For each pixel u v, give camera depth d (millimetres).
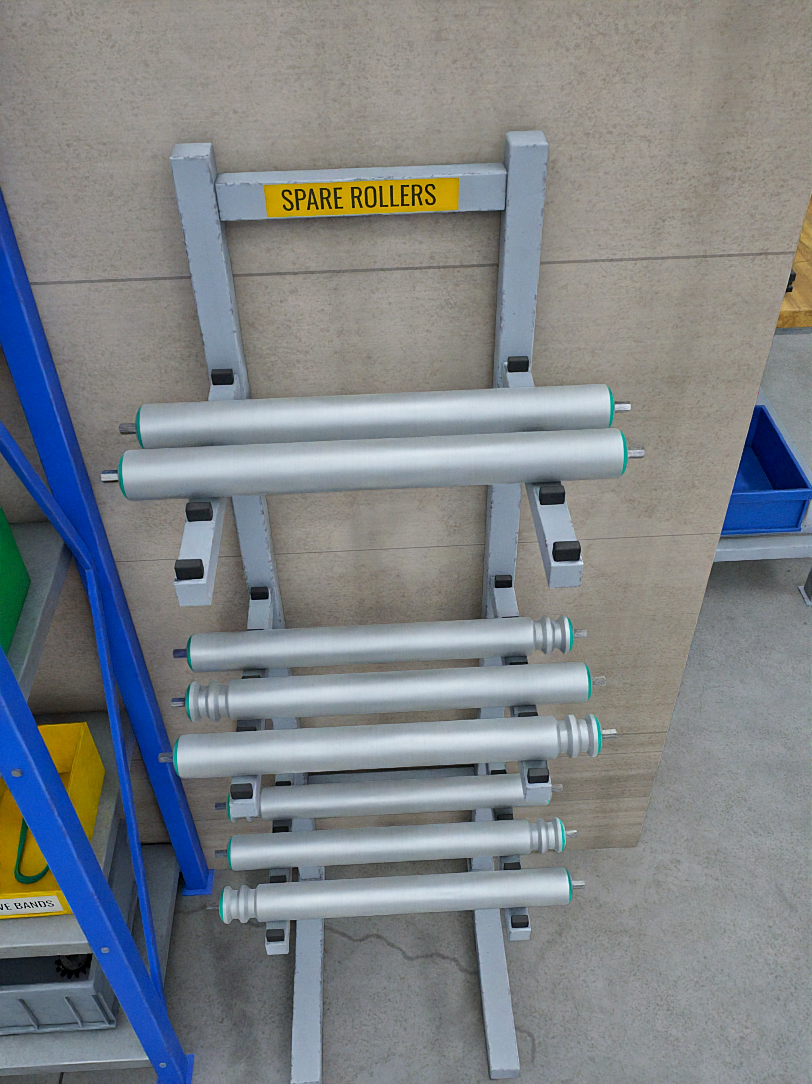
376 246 1078
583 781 1806
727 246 1099
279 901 1321
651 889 1903
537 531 930
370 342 1159
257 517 1264
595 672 1595
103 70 943
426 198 994
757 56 964
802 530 2373
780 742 2159
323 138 996
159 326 1131
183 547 892
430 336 1158
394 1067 1668
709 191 1054
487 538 1330
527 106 985
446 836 1388
